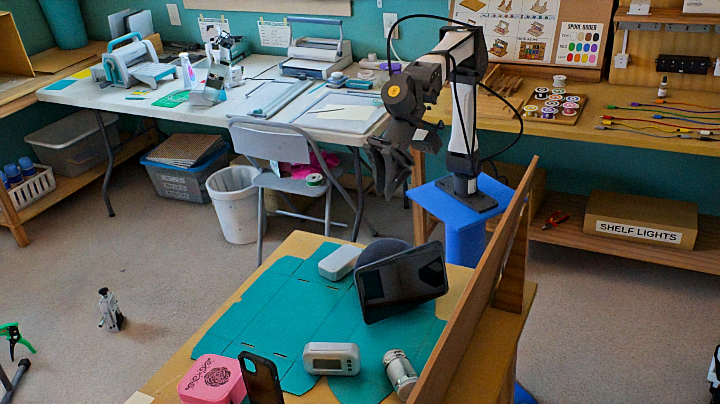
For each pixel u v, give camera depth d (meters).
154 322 2.608
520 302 1.295
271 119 2.476
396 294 1.294
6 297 2.848
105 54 2.876
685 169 2.565
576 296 2.519
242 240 3.036
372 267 1.254
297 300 1.409
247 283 1.484
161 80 3.000
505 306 1.319
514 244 1.227
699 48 2.140
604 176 2.738
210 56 2.587
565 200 2.737
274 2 3.026
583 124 2.059
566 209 2.675
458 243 1.706
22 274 2.994
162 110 2.669
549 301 2.507
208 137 3.496
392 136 1.235
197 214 3.331
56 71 3.219
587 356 2.242
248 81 2.883
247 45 3.188
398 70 2.611
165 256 3.018
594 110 2.144
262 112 2.480
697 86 2.204
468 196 1.643
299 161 2.385
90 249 3.129
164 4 3.365
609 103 2.182
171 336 2.524
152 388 1.224
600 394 2.095
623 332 2.328
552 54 2.388
